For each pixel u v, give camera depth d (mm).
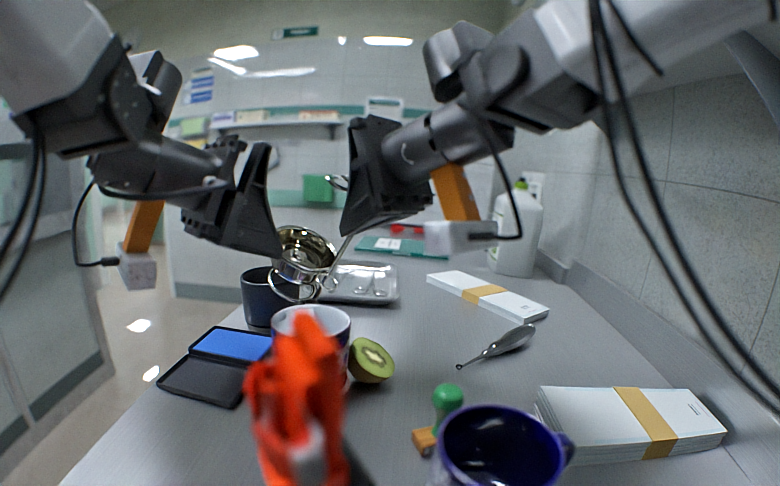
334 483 146
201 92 2006
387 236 1331
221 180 238
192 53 1864
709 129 338
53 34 66
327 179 346
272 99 2043
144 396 313
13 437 808
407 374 423
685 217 433
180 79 223
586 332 592
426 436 301
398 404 366
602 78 124
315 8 1740
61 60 80
